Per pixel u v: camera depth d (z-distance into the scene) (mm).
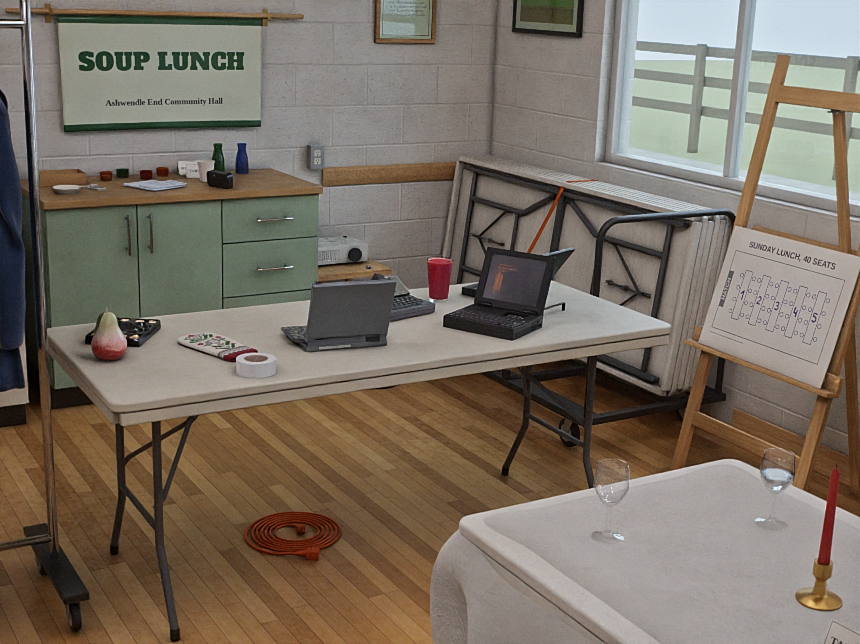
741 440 4073
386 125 6087
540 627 2145
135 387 3092
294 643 3318
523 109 6139
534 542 2285
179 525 4014
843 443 4561
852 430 4349
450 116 6265
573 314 3959
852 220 4412
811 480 4589
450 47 6163
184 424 3503
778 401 4828
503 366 3558
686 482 2586
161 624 3390
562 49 5805
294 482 4398
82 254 4879
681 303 4813
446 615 2409
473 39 6221
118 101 5331
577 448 4830
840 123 3906
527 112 6112
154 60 5367
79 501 4170
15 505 4118
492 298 3873
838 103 3868
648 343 3833
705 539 2334
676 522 2405
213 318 3757
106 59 5259
